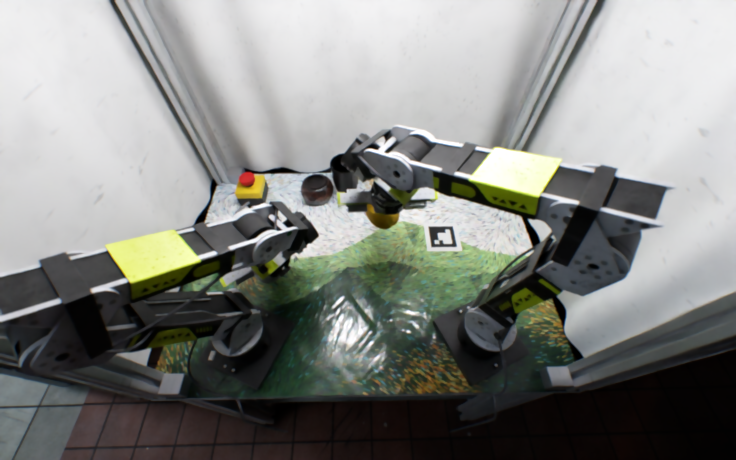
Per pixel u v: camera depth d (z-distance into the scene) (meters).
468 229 0.840
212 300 0.526
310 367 0.649
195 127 0.788
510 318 0.508
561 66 0.668
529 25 0.651
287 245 0.510
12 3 0.414
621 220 0.285
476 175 0.363
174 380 0.605
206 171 0.918
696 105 0.417
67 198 0.477
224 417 1.292
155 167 0.701
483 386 0.626
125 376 0.517
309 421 1.280
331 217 0.867
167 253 0.383
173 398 0.620
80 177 0.494
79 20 0.509
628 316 0.531
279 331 0.676
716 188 0.403
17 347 0.313
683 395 1.318
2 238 0.399
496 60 0.701
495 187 0.344
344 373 0.642
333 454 1.218
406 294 0.737
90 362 0.362
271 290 0.747
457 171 0.381
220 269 0.424
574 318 0.660
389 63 0.708
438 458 1.207
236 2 0.613
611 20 0.557
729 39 0.385
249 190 0.855
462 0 0.618
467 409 1.201
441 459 1.205
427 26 0.653
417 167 0.408
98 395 1.343
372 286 0.750
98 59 0.547
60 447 1.240
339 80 0.750
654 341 0.433
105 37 0.553
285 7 0.619
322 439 1.245
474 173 0.366
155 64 0.651
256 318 0.572
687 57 0.441
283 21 0.637
